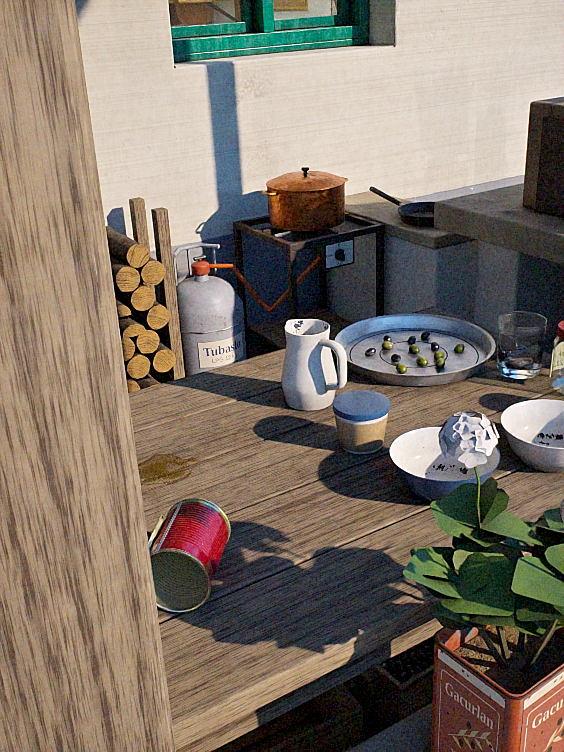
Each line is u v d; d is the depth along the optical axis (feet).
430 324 5.809
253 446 4.468
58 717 1.684
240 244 10.994
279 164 11.192
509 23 12.439
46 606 1.581
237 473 4.227
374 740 3.350
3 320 1.355
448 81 12.207
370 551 3.600
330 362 4.757
